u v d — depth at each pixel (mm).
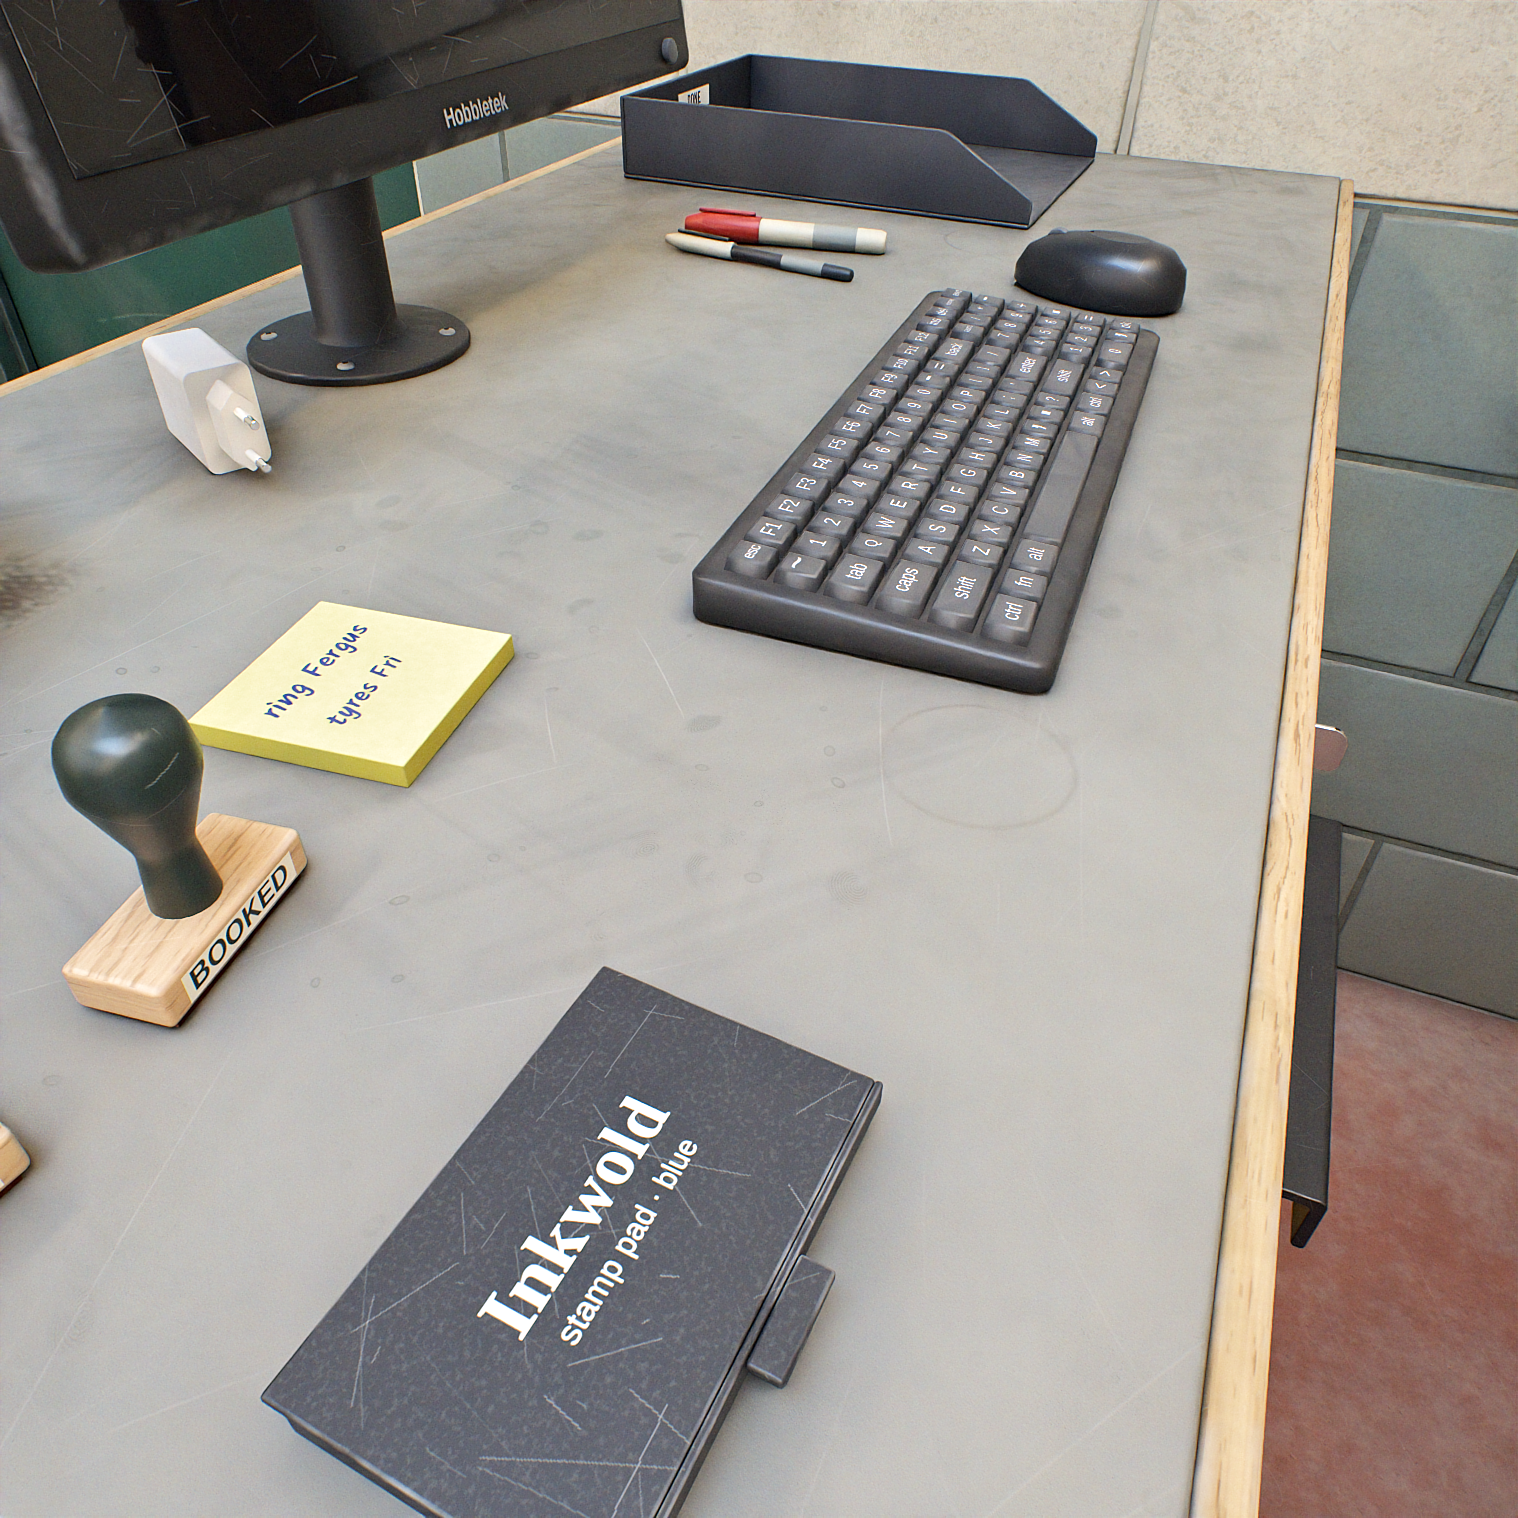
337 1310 215
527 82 570
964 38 1057
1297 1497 1027
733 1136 245
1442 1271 1191
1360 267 1044
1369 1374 1110
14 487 506
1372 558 1185
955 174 850
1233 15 971
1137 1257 242
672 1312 216
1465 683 1225
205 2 404
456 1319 214
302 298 707
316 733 360
